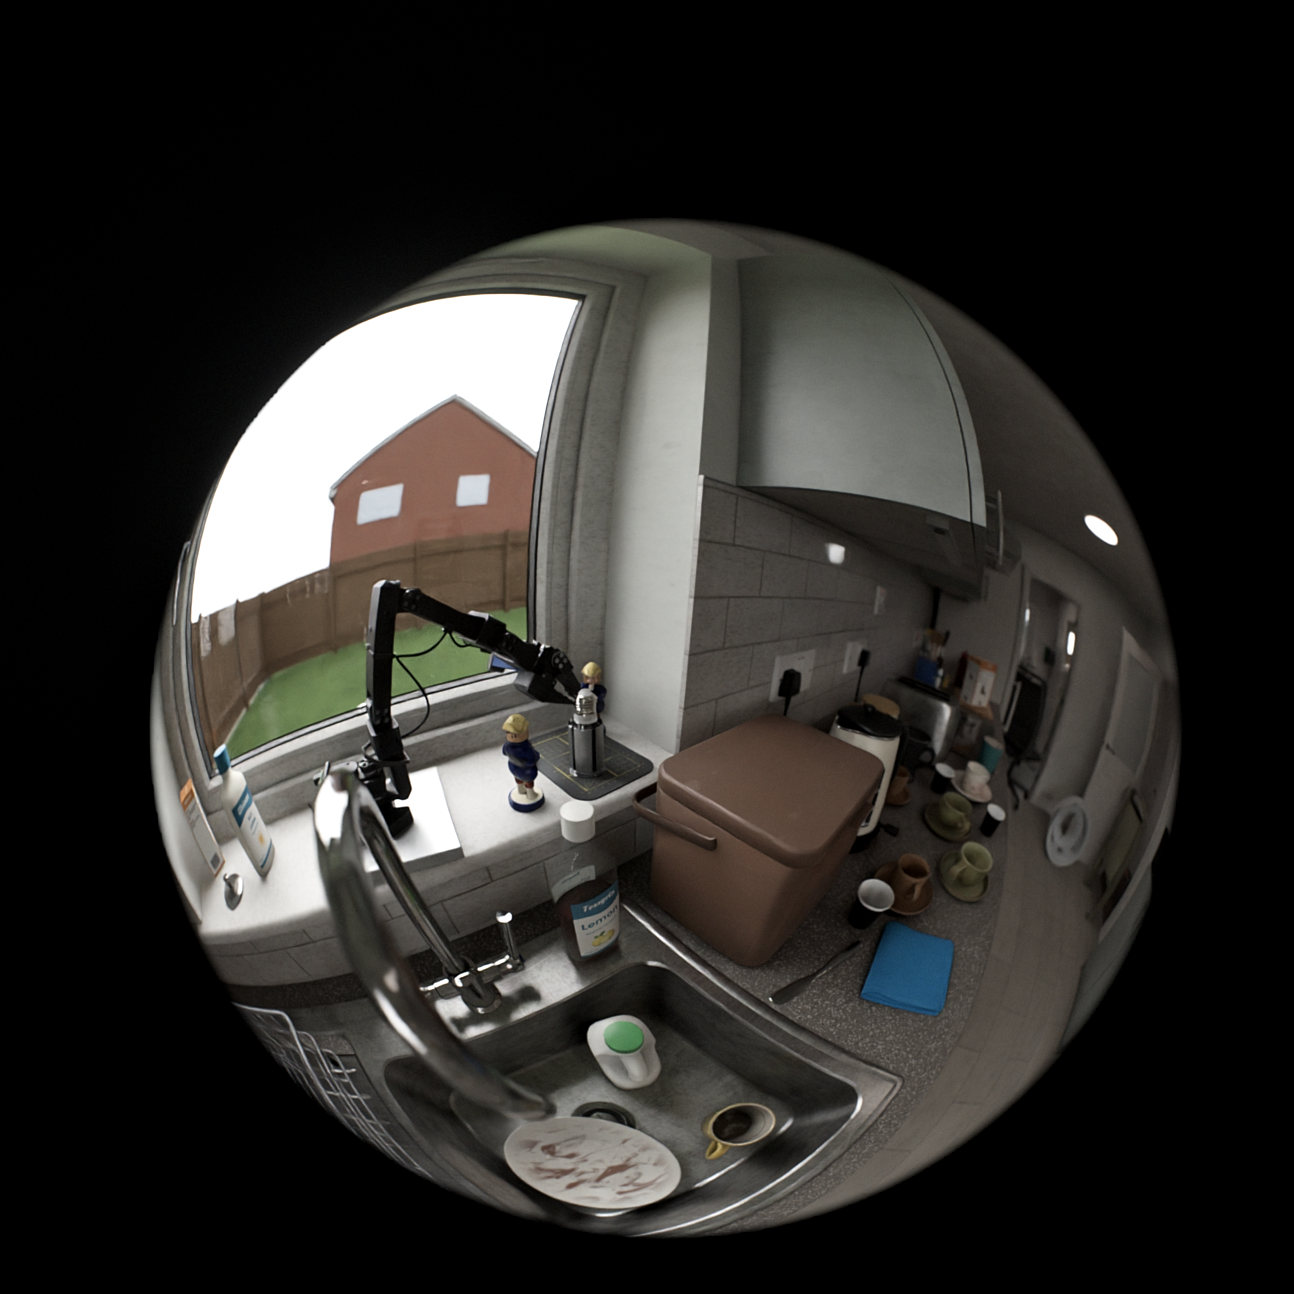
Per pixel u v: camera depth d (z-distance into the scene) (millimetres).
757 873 338
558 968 374
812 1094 249
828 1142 123
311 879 234
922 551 579
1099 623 1090
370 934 67
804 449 340
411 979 70
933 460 229
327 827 82
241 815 164
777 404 331
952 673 1822
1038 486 760
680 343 304
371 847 179
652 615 519
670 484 425
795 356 265
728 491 422
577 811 317
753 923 360
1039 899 1148
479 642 365
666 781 396
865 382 227
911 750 764
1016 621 1354
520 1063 318
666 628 506
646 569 503
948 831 615
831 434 305
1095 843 1078
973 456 185
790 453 356
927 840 604
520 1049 309
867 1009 309
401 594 279
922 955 359
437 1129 103
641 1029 301
